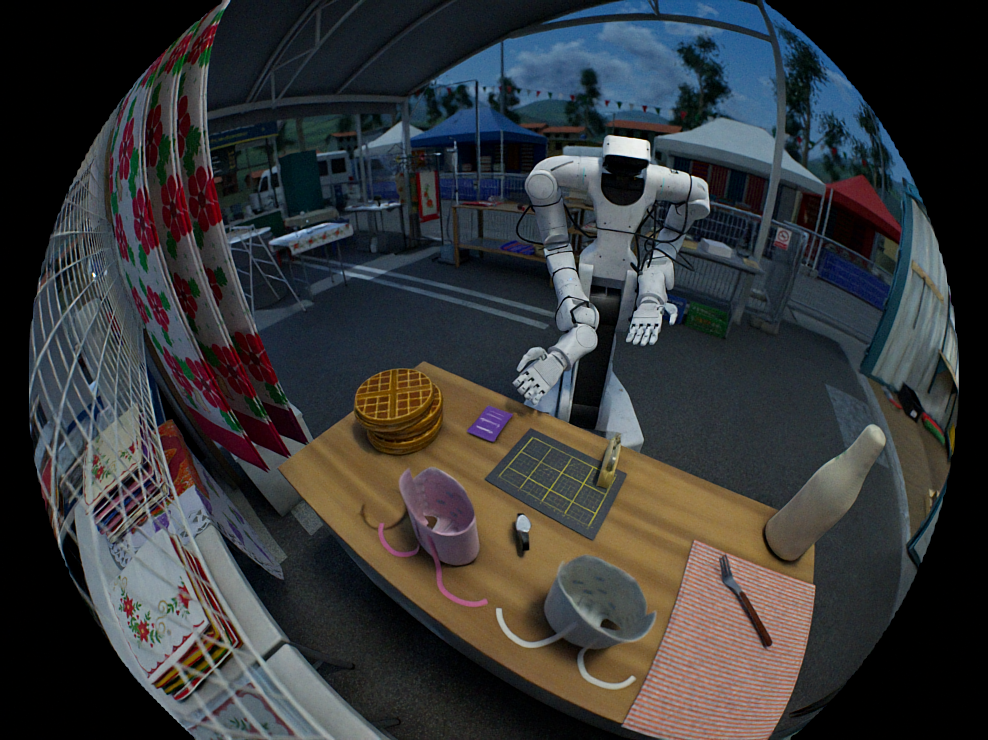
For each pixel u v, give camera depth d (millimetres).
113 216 384
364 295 3413
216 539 502
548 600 393
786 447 1589
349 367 2304
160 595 290
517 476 637
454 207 3567
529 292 3378
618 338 2619
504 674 595
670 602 417
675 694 292
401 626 986
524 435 726
